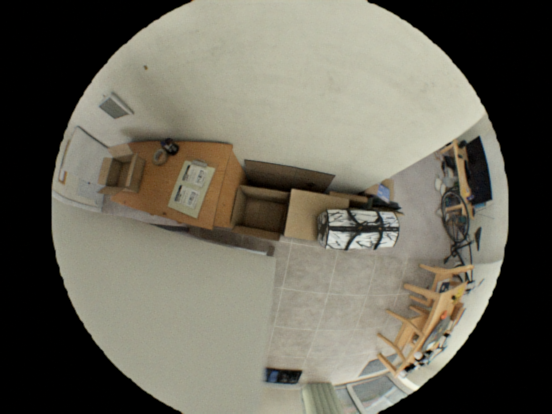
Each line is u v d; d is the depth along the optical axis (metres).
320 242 1.168
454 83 0.130
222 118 0.764
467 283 0.974
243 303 0.275
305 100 0.567
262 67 0.425
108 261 0.204
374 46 0.234
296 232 1.303
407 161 0.776
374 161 0.905
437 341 0.790
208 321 0.184
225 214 1.227
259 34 0.281
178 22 0.130
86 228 0.265
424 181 1.822
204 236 1.736
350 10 0.111
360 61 0.317
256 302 0.292
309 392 1.243
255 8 0.162
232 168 1.181
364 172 1.093
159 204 0.965
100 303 0.084
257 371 0.114
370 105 0.495
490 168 0.802
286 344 1.602
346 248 1.122
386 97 0.423
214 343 0.140
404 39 0.129
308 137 0.836
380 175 1.067
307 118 0.680
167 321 0.146
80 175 0.725
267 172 1.416
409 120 0.479
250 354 0.137
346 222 1.078
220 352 0.127
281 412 0.753
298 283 1.690
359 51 0.278
